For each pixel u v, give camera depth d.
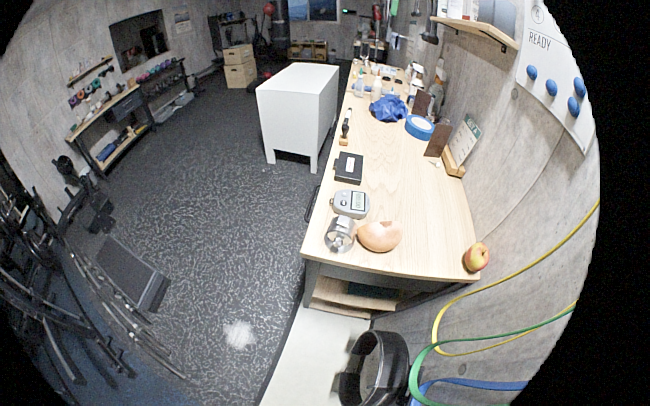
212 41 3.481
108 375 0.446
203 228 1.369
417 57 0.865
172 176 1.779
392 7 1.032
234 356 0.777
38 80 0.609
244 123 2.326
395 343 0.411
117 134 2.199
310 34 4.103
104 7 1.015
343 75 3.484
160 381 0.574
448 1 0.271
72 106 1.300
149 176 1.812
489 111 0.292
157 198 1.592
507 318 0.116
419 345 0.355
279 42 3.004
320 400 0.572
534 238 0.123
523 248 0.146
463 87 0.414
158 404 0.432
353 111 0.694
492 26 0.133
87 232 1.312
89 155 1.481
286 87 1.264
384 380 0.296
